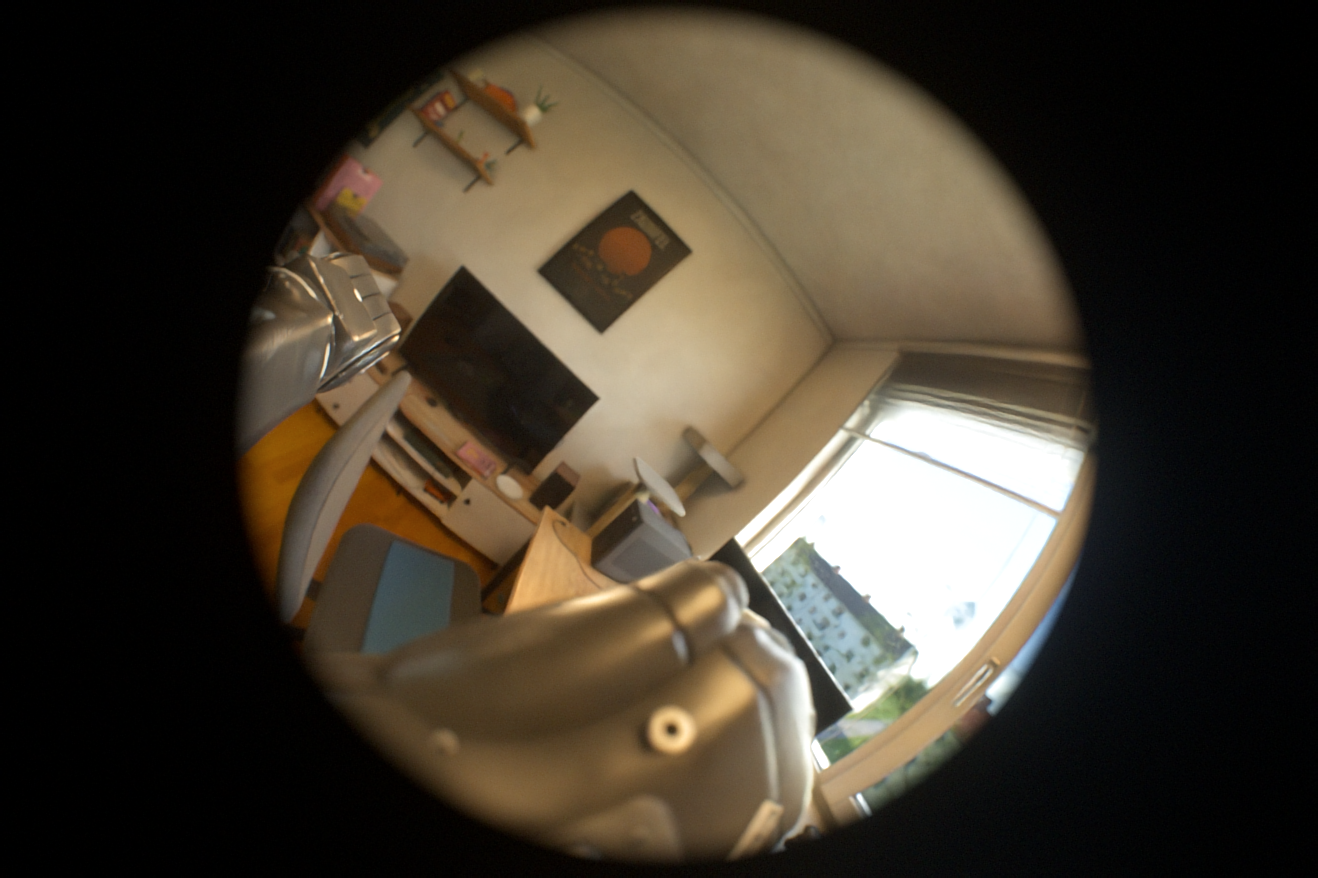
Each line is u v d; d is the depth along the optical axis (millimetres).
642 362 1564
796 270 1507
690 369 1625
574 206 1263
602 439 1634
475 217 1165
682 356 1597
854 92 475
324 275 80
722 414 1734
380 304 148
